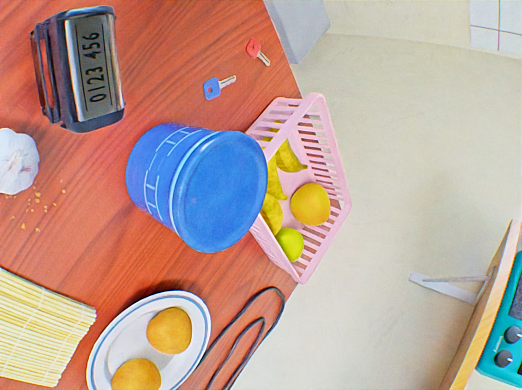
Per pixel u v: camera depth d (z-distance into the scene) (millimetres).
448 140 788
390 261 671
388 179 791
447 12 903
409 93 934
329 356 599
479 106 809
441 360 510
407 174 779
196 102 369
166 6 301
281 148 463
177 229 273
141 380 358
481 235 618
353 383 549
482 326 369
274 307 646
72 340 303
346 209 615
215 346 528
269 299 620
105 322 345
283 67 467
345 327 624
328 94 1057
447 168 744
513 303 408
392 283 641
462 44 962
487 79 853
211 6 342
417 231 685
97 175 300
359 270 686
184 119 363
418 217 703
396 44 1100
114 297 349
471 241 620
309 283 711
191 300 421
